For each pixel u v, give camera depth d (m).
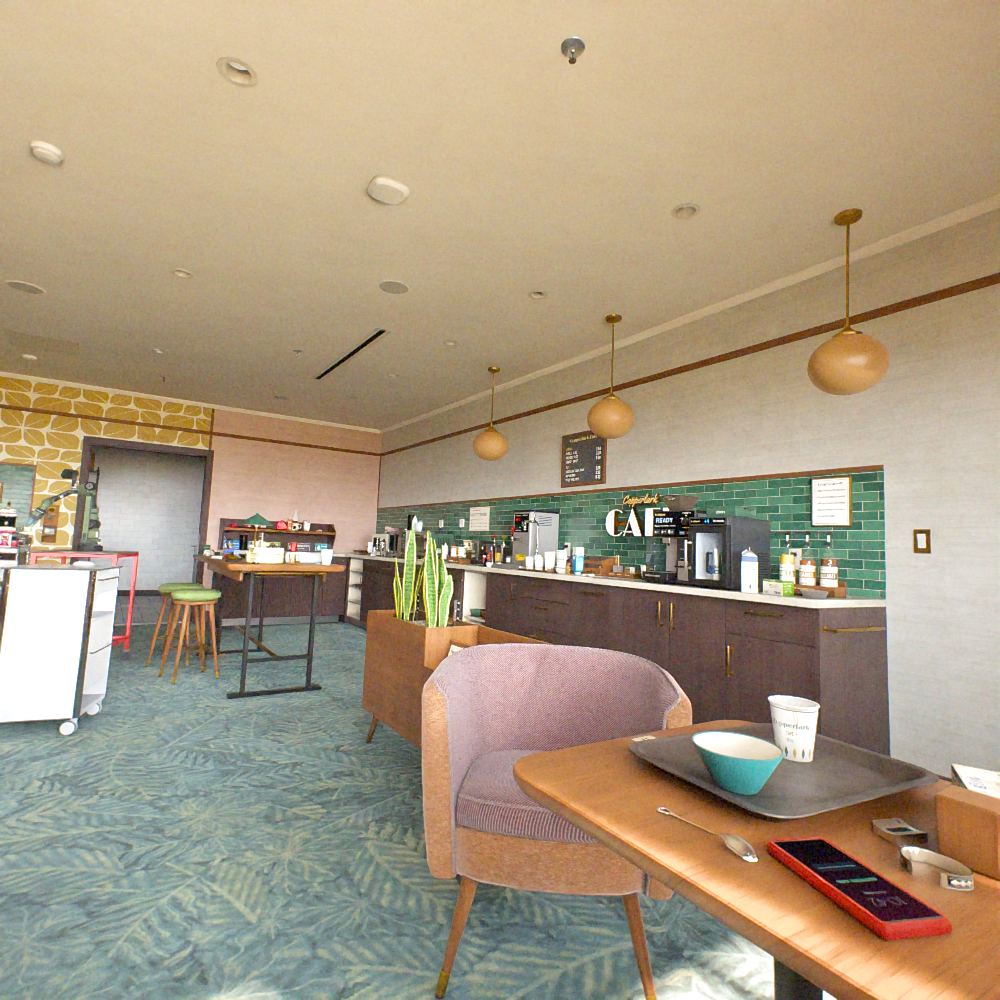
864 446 3.138
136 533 10.394
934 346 2.916
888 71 2.079
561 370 5.354
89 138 2.605
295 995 1.455
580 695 1.962
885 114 2.270
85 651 3.256
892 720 2.933
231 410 7.767
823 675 2.654
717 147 2.465
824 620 2.682
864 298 3.206
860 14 1.873
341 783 2.684
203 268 3.773
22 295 4.380
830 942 0.551
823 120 2.305
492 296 3.975
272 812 2.385
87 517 4.704
